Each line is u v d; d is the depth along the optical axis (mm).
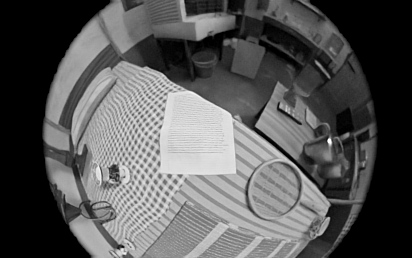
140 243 182
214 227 217
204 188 258
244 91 960
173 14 308
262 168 260
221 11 449
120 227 192
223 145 289
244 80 1005
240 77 1018
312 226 159
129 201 235
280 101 446
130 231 195
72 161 151
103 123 315
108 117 323
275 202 238
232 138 294
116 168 205
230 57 1136
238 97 937
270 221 220
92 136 298
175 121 307
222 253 184
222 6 385
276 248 168
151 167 271
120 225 196
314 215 195
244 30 1308
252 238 198
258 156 280
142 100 337
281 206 232
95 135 299
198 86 974
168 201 244
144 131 301
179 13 294
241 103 918
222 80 999
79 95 276
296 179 254
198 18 386
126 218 212
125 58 531
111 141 292
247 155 281
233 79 1006
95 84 277
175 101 329
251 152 283
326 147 223
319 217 161
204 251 188
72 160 151
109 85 335
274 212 228
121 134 299
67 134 249
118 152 281
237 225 223
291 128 405
